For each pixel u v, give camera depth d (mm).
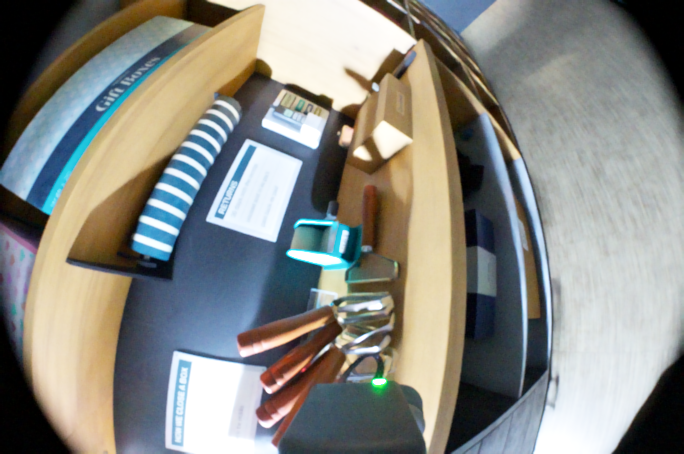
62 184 124
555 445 284
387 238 318
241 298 446
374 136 345
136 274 268
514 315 376
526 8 785
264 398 396
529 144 818
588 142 525
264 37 495
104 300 226
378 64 560
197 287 400
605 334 339
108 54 169
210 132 389
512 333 363
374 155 395
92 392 147
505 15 998
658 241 233
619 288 343
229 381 368
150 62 222
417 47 452
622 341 272
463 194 626
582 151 553
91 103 155
